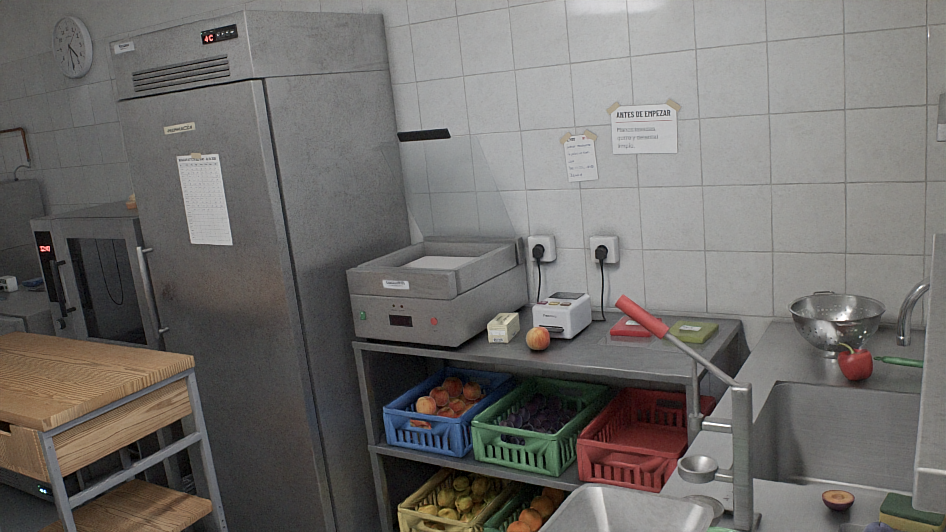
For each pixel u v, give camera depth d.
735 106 2.220
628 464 2.165
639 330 2.308
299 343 2.469
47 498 3.478
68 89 3.904
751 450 1.240
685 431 2.481
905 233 2.065
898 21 1.948
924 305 2.083
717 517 1.280
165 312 2.776
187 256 2.628
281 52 2.361
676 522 0.896
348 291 2.664
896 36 1.959
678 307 2.467
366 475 2.775
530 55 2.517
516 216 2.697
